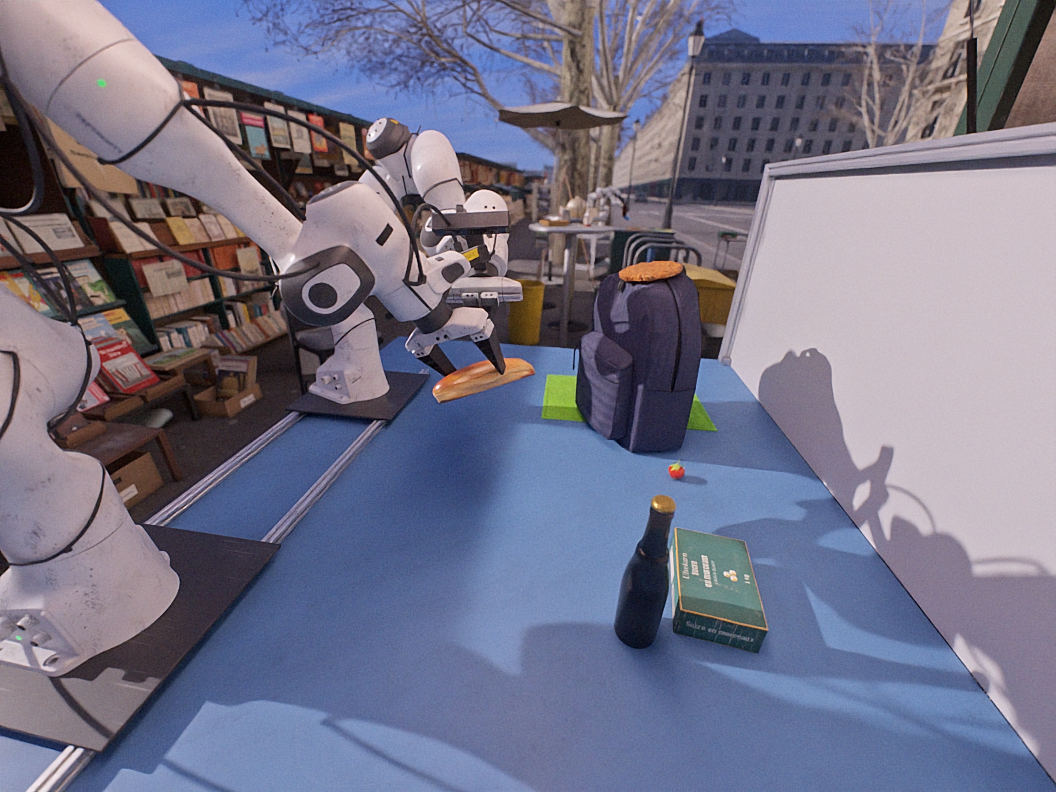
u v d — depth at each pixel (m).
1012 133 0.521
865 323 0.817
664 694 0.516
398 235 0.526
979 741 0.473
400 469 0.917
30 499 0.429
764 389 1.233
